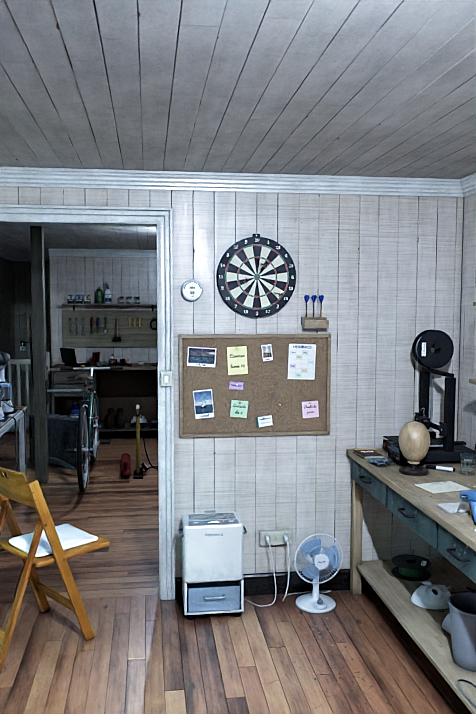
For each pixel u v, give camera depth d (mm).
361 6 1491
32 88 2061
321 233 3503
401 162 3120
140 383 8198
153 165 3193
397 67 1874
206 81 1995
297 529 3613
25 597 3559
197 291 3397
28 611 3397
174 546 3532
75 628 3219
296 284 3507
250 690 2703
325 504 3623
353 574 3584
